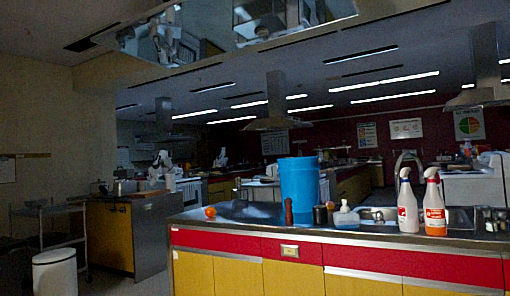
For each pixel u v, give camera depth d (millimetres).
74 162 3938
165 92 5905
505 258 1127
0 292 1787
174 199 3637
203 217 1980
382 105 9222
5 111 3326
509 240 1124
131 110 7661
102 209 3426
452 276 1214
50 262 2275
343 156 9831
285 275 1604
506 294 1124
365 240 1373
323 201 4544
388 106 9132
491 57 3408
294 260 1578
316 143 10315
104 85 3771
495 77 3388
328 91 6927
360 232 1385
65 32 2966
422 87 7188
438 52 4465
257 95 6844
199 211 2215
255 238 1704
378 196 7508
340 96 7690
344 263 1442
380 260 1358
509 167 3125
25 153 3446
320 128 10245
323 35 3532
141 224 3192
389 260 1338
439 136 8428
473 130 8011
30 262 2333
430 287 1254
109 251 3352
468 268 1187
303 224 1609
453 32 3682
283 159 1961
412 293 1289
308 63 4608
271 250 1650
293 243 1582
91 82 3762
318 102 8421
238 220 1819
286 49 3914
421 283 1285
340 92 7146
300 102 8217
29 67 3570
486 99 3230
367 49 4122
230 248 1794
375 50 4205
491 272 1149
